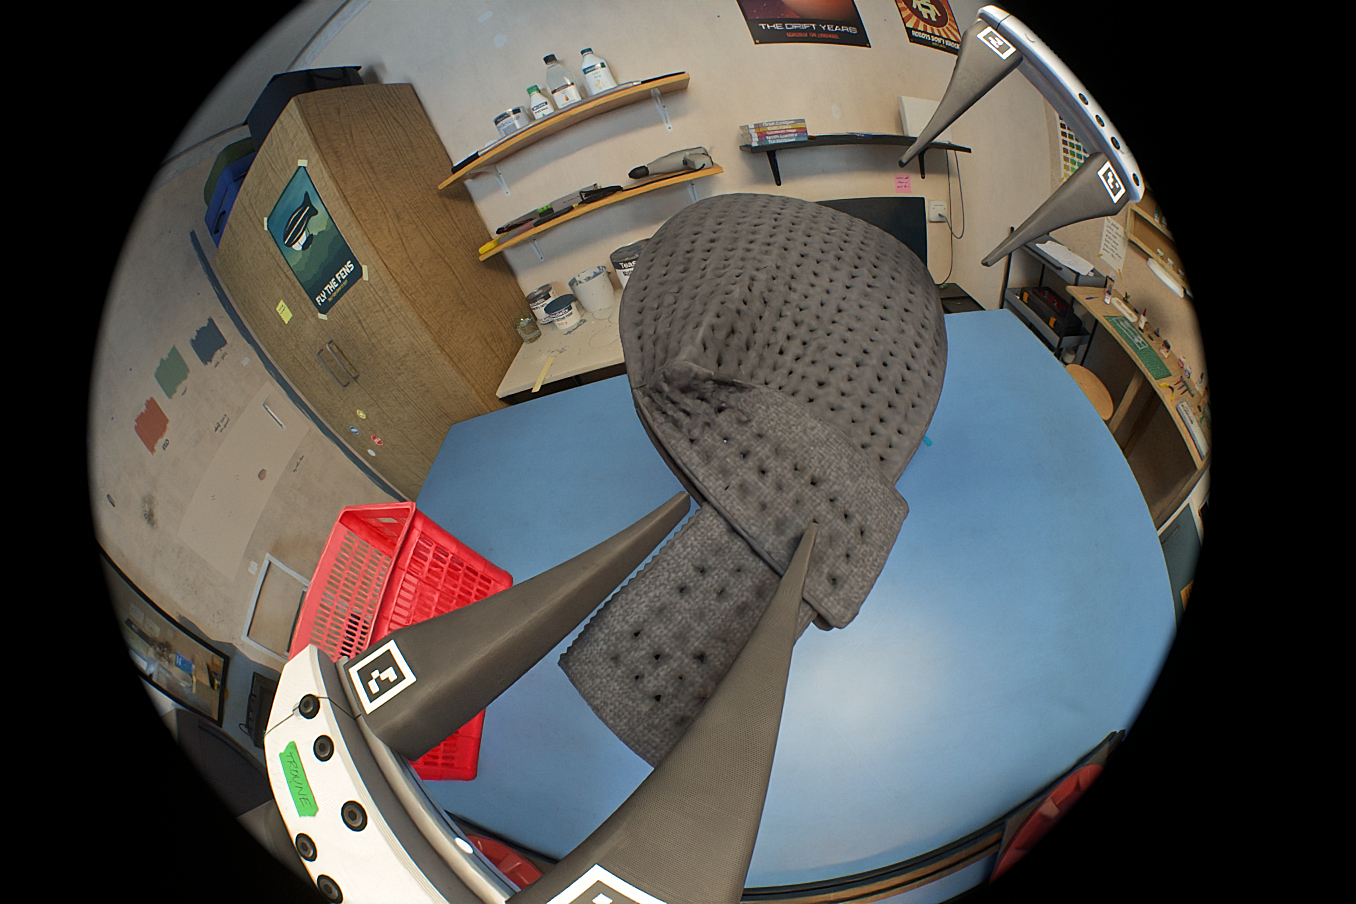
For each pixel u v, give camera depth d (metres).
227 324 0.585
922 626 0.304
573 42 0.560
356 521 0.504
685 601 0.114
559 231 1.112
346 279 0.646
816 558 0.113
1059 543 0.246
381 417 1.062
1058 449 0.319
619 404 0.775
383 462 1.288
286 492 0.871
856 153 0.772
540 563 0.567
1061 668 0.142
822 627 0.110
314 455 1.035
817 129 0.741
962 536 0.347
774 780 0.251
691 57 0.607
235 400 0.658
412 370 0.896
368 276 0.652
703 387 0.134
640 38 0.557
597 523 0.586
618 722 0.089
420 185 0.732
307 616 0.345
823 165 0.838
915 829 0.121
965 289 1.042
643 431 0.695
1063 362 0.766
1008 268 0.850
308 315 0.712
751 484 0.128
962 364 0.518
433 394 0.968
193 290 0.371
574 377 1.564
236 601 0.512
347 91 0.340
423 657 0.066
